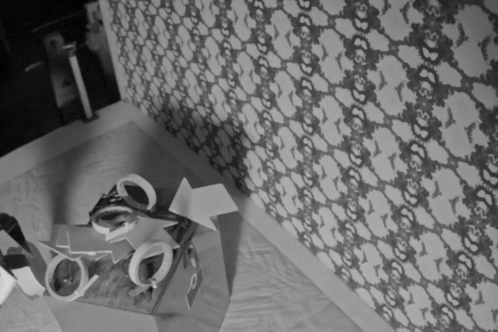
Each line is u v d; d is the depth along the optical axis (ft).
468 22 1.814
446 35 1.974
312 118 3.332
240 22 3.334
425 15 1.999
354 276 3.989
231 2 3.260
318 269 4.285
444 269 2.983
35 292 3.926
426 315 3.393
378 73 2.540
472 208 2.504
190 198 3.182
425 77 2.265
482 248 2.590
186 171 5.254
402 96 2.493
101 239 2.895
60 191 5.318
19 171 5.703
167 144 5.615
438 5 1.891
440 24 1.960
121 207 3.080
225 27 3.535
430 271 3.118
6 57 14.959
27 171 5.667
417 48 2.185
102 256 2.780
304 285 4.193
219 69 3.999
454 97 2.180
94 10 8.284
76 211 5.069
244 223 4.689
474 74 1.982
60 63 7.660
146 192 3.050
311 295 4.126
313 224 4.124
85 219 4.974
